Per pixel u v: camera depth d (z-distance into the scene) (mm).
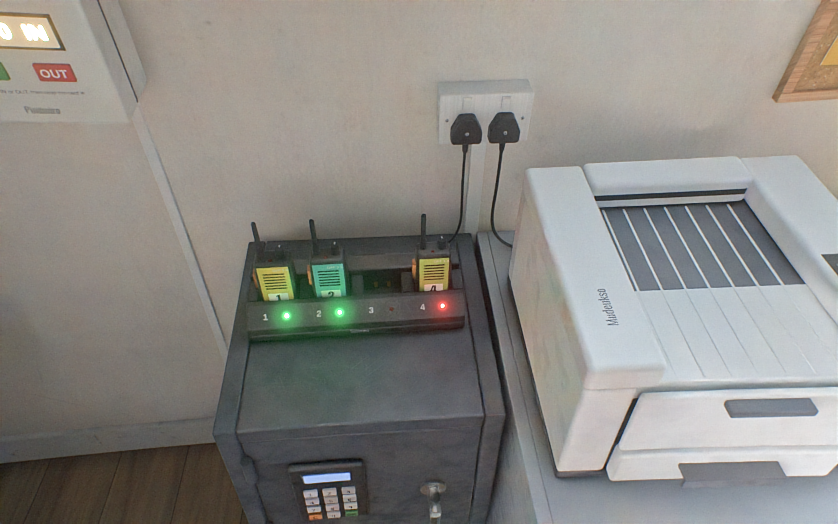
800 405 701
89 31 772
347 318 977
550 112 1037
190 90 963
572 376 729
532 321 914
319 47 928
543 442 878
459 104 962
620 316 719
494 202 1088
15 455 1604
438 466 1009
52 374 1420
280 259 935
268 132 1023
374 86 978
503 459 1016
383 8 896
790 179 902
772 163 929
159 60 928
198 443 1650
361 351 983
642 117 1060
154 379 1466
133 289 1254
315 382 942
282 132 1024
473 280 1097
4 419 1520
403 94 992
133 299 1274
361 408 911
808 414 699
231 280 1257
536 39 946
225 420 896
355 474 977
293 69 949
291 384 939
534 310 898
